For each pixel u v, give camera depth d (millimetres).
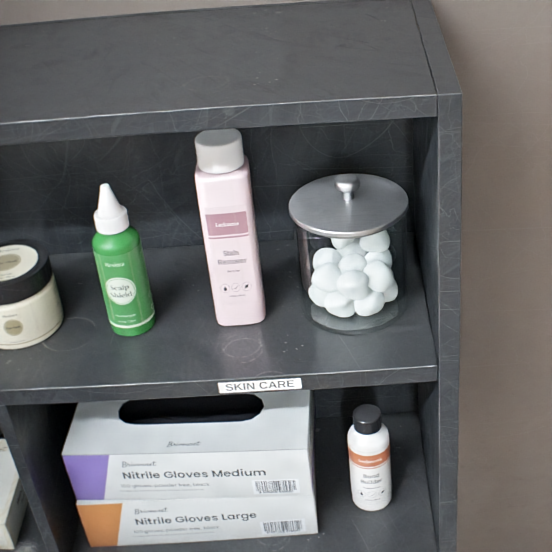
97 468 897
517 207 1001
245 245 818
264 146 928
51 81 717
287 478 915
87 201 940
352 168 950
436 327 805
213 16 834
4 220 942
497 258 1032
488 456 1190
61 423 952
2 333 821
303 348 833
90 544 946
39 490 863
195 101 674
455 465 871
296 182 952
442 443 855
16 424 819
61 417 954
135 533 943
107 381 796
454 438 853
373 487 974
